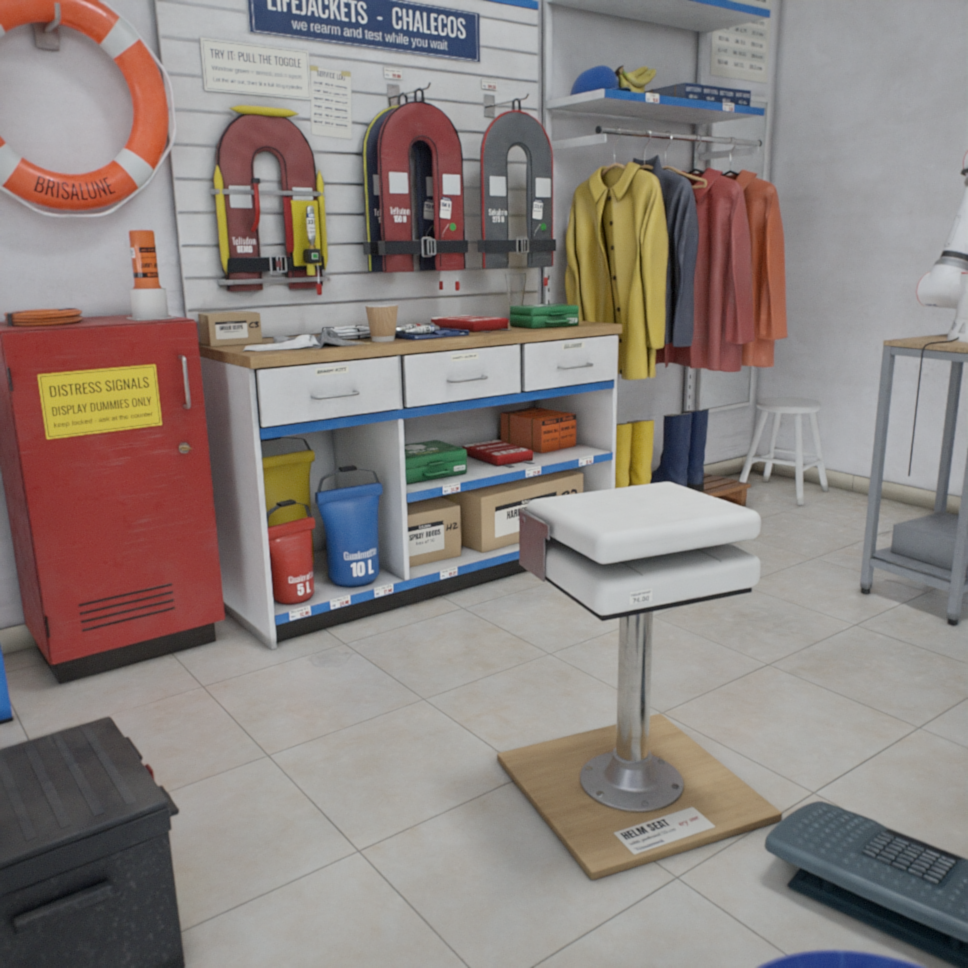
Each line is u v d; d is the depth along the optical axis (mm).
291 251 2971
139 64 2550
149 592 2603
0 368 2340
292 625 2818
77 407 2386
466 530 3300
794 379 4557
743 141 3791
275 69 2867
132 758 1568
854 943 1564
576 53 3612
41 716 2374
